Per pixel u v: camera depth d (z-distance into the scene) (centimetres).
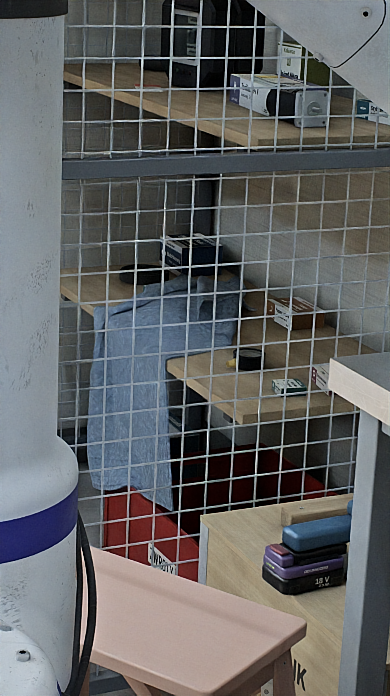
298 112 266.8
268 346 309.5
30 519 88.4
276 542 246.8
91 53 360.8
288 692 176.7
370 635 191.6
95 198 372.0
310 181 334.4
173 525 301.1
